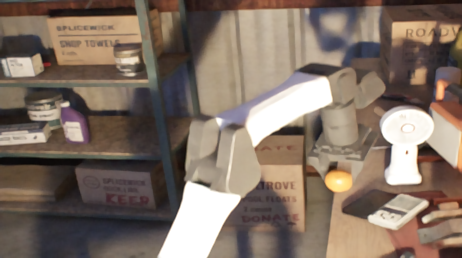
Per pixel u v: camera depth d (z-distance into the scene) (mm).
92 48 2560
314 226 2657
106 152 2517
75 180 3003
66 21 2519
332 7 2539
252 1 2578
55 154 2566
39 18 3035
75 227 2779
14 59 2437
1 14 2843
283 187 2501
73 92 3243
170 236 850
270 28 2835
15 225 2833
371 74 988
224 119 827
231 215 2612
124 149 2538
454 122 1159
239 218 2614
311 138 3091
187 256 832
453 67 1626
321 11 2749
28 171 3004
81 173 2692
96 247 2596
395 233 1080
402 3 2464
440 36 1875
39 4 2778
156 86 2296
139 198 2670
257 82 2993
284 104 860
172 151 2510
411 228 1095
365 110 1750
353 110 970
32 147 2627
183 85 3088
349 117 972
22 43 3131
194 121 840
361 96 985
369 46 2803
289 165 2448
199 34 2914
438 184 1263
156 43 2610
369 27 2760
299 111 887
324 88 893
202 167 839
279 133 3118
